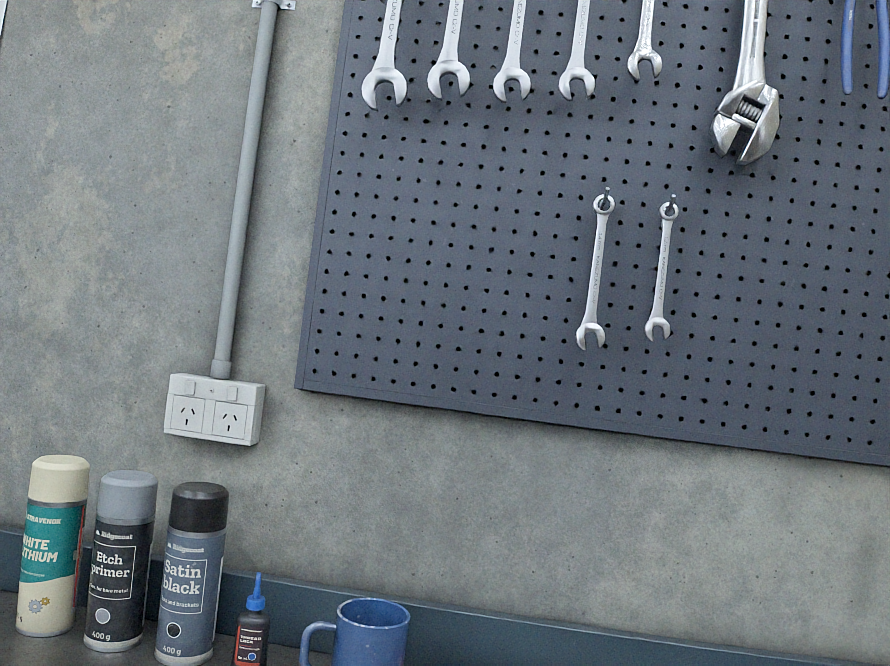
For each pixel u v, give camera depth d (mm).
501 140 845
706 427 816
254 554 885
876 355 800
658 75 829
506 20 847
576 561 847
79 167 917
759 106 784
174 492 773
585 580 846
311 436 880
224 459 891
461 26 852
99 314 910
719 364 816
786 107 814
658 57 786
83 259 914
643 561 840
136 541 779
